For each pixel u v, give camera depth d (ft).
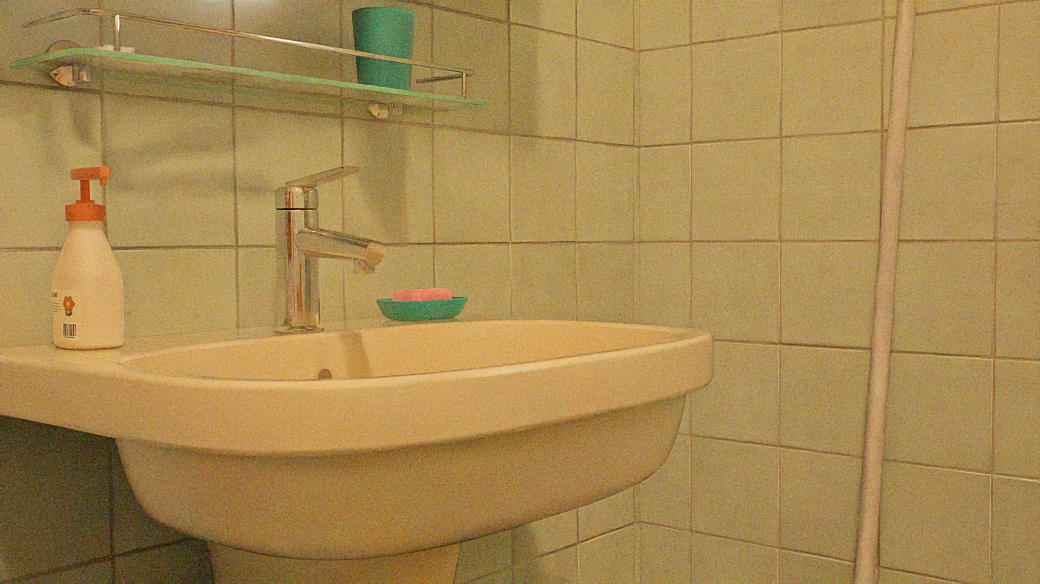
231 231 3.961
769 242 5.461
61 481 3.499
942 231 4.915
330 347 3.787
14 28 3.349
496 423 2.701
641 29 5.878
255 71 3.487
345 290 4.379
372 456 2.590
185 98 3.806
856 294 5.180
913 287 5.007
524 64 5.175
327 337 3.781
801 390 5.377
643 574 6.011
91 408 2.758
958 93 4.847
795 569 5.435
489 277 5.026
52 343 3.441
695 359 3.438
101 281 3.227
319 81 3.684
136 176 3.670
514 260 5.157
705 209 5.675
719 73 5.592
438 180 4.758
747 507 5.591
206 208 3.879
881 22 5.053
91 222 3.274
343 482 2.580
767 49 5.419
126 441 2.853
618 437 3.215
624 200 5.825
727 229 5.599
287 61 4.130
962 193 4.853
